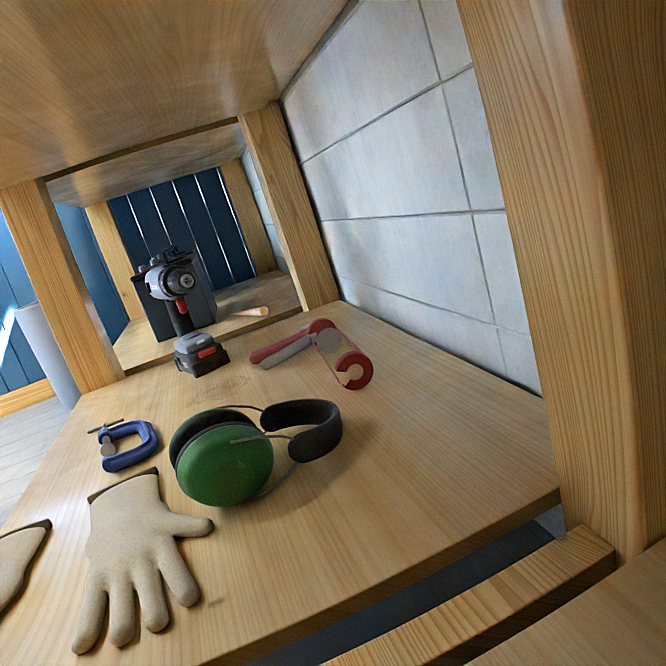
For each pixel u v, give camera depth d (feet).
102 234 6.297
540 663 0.833
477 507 1.292
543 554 1.148
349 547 1.291
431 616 1.078
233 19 1.713
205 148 4.678
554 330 1.041
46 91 1.760
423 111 1.830
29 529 1.754
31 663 1.198
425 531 1.265
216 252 7.238
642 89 0.765
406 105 1.933
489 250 1.758
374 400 2.081
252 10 1.684
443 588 1.933
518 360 1.846
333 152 2.982
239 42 1.997
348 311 3.633
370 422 1.908
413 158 2.045
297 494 1.593
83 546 1.630
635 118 0.771
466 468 1.464
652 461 0.941
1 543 1.698
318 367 2.672
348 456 1.721
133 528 1.558
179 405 2.750
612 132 0.760
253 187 6.657
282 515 1.509
